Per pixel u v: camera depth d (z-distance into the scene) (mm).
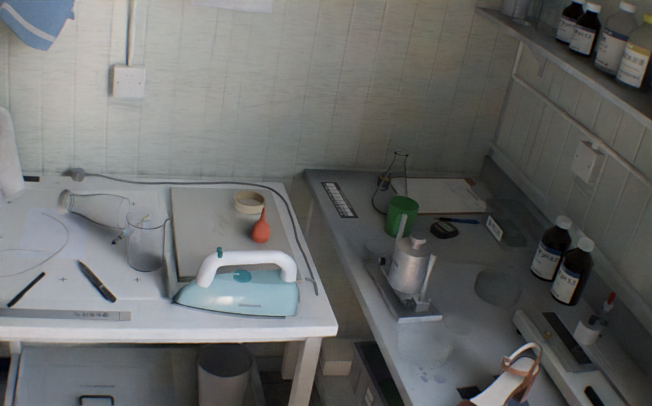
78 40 1719
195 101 1897
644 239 1509
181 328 1415
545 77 1922
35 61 1715
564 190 1833
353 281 1609
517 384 1256
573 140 1793
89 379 2054
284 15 1830
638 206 1532
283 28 1849
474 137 2184
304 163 2085
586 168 1686
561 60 1494
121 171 1949
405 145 2138
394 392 2244
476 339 1467
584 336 1338
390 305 1509
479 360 1404
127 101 1845
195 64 1840
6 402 1908
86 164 1909
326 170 2083
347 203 1913
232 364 2083
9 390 1954
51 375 2031
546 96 1919
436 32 1961
